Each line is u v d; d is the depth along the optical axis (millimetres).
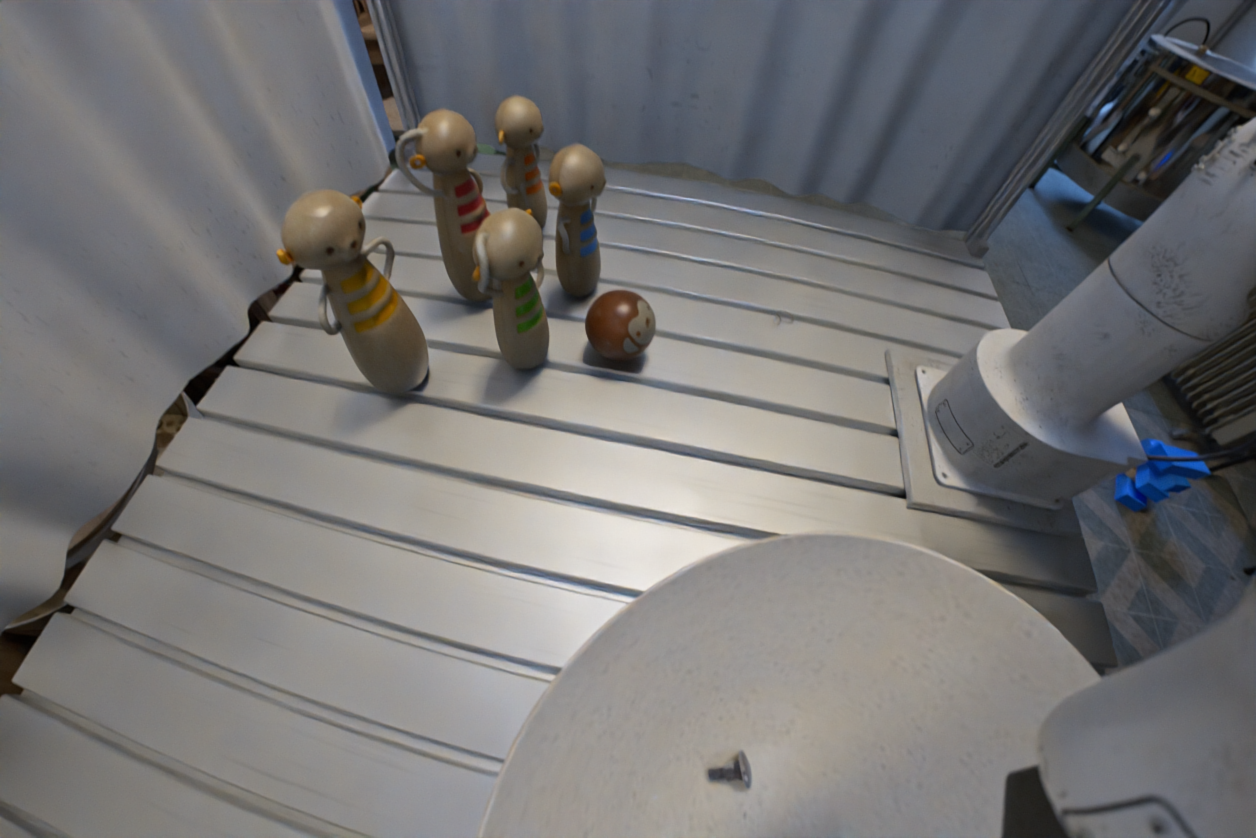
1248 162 156
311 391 372
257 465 333
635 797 208
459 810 230
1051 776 74
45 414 250
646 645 191
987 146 450
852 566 202
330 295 278
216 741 236
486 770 246
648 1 419
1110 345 232
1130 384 239
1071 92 377
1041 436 281
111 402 303
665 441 363
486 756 247
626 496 337
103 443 291
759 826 224
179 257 319
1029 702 180
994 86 400
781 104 495
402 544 321
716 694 233
